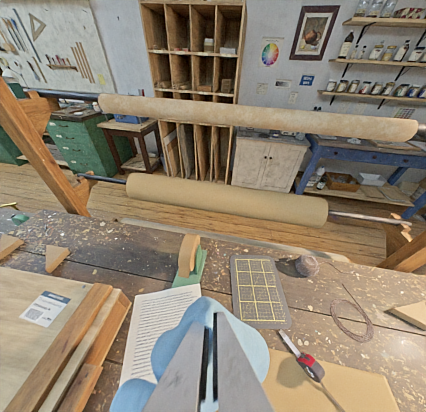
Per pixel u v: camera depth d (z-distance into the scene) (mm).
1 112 518
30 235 674
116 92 2442
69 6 1903
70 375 303
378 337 467
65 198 746
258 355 212
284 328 470
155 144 2870
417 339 468
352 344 452
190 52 1547
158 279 565
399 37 1641
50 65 2290
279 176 2262
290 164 2127
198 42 1672
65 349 316
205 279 570
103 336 378
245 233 1874
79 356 323
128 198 2249
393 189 2307
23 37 2178
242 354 60
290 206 681
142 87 2338
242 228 1930
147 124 2270
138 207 2121
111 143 2347
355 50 1641
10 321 360
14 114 529
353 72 1860
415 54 1573
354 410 364
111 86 2368
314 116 486
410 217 2224
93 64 2233
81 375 316
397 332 479
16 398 269
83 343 338
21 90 2567
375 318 503
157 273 578
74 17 1957
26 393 273
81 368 323
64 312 378
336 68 1863
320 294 550
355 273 614
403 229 660
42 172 662
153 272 580
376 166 2456
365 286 578
